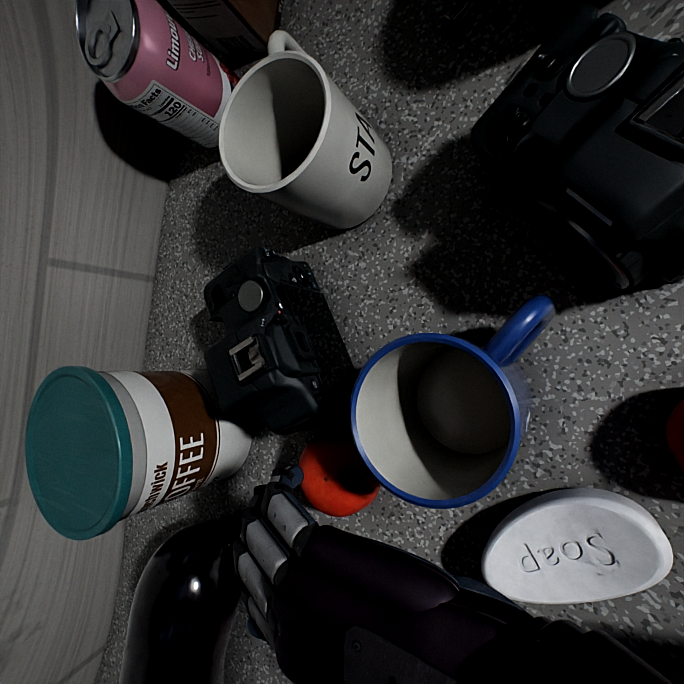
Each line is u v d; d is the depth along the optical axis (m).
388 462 0.218
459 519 0.280
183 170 0.409
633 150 0.160
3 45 0.309
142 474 0.266
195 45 0.301
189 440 0.300
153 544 0.428
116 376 0.287
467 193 0.279
